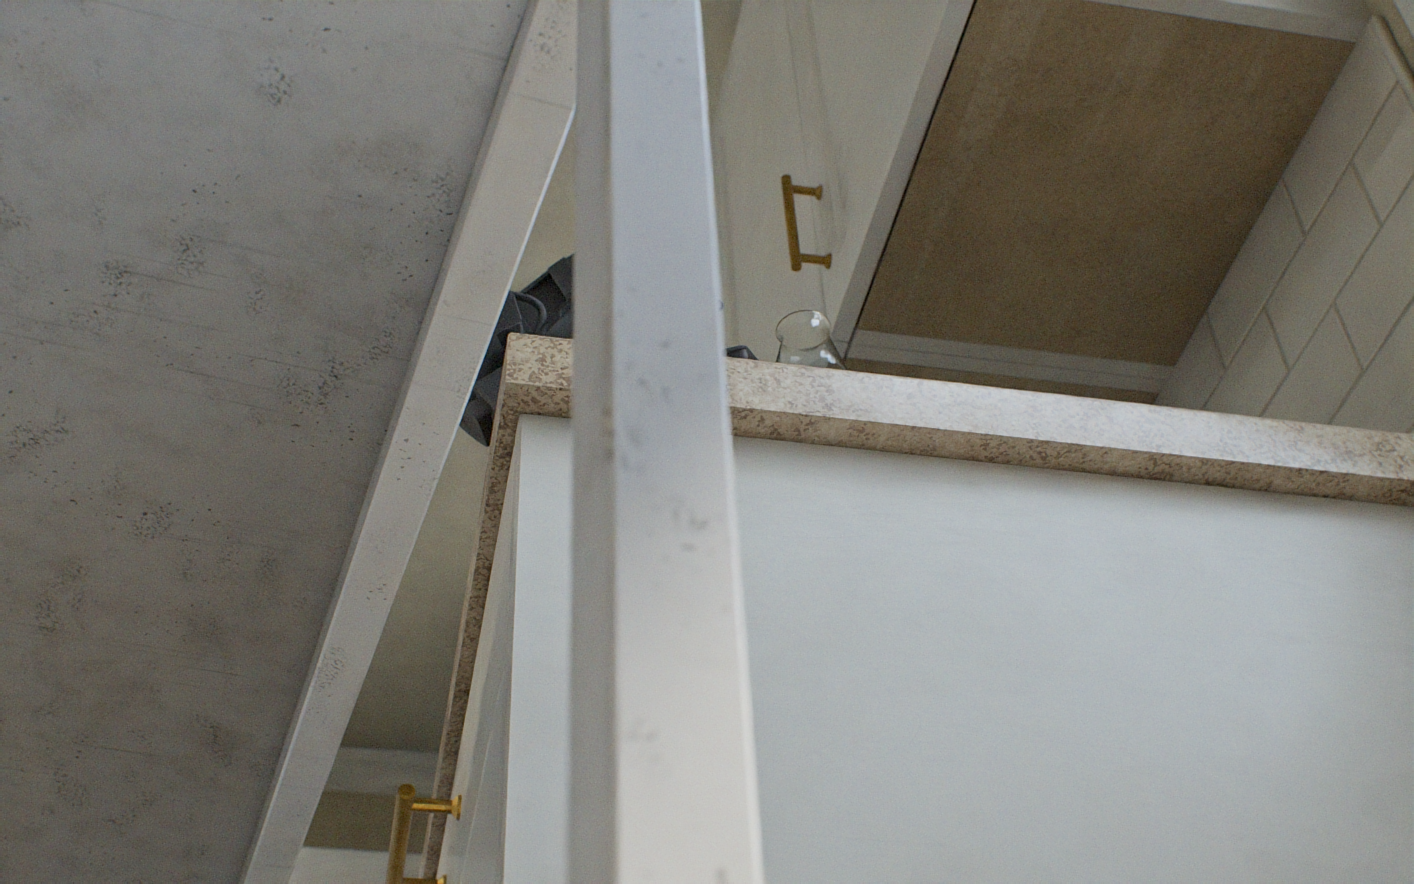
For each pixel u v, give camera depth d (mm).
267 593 886
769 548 842
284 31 640
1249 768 810
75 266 719
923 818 756
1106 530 896
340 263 724
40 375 765
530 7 622
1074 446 908
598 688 329
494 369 1202
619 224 411
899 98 1387
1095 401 931
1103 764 795
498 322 1188
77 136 671
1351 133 1317
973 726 794
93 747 984
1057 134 1377
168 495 827
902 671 808
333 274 728
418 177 692
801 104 1752
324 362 766
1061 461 916
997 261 1474
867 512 871
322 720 926
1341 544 923
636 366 381
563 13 608
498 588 886
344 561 863
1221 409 1479
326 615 896
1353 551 922
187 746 987
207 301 737
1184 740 813
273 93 660
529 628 782
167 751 990
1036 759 789
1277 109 1368
